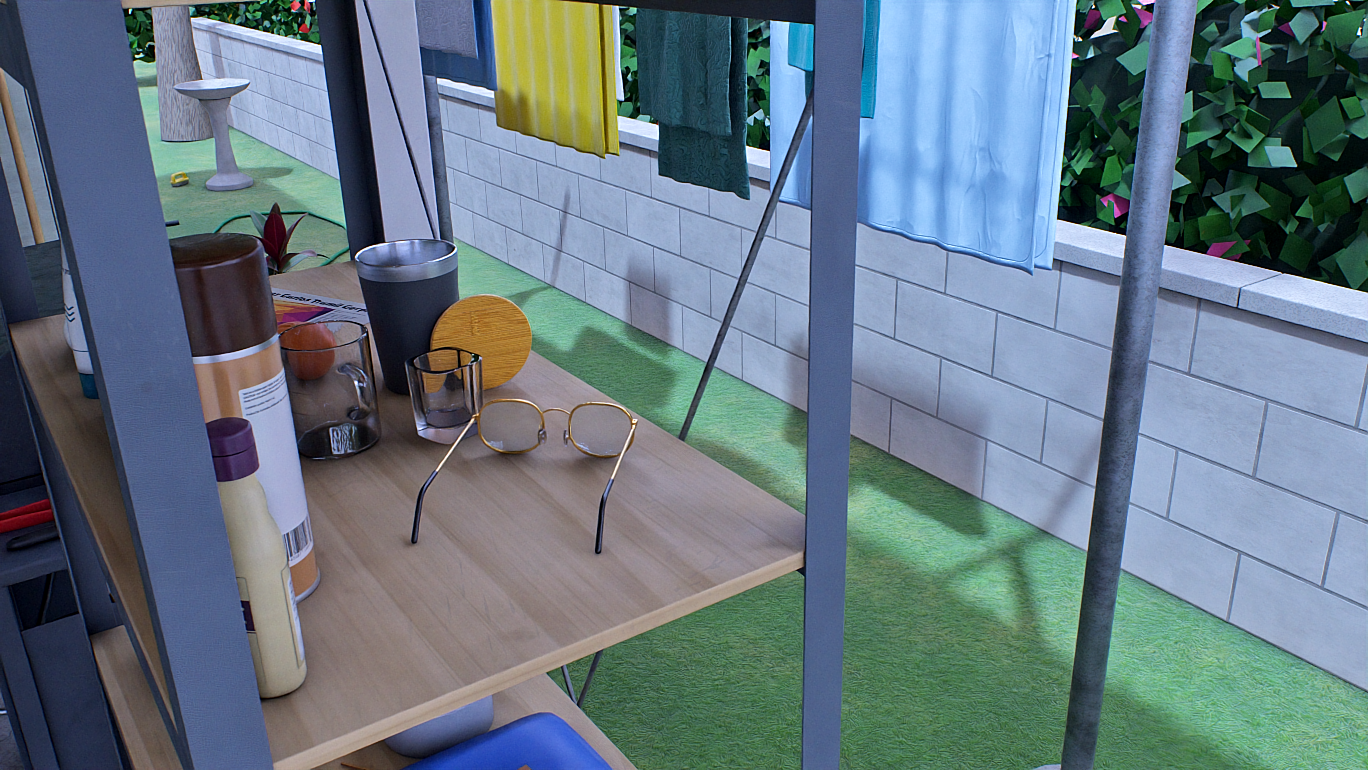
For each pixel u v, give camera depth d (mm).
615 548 735
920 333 3533
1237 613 2834
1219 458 2776
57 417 953
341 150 1324
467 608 676
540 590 692
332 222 6839
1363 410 2461
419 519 749
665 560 720
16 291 1178
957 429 3497
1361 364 2442
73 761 1979
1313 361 2527
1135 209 1835
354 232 1361
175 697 521
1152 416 2906
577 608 673
